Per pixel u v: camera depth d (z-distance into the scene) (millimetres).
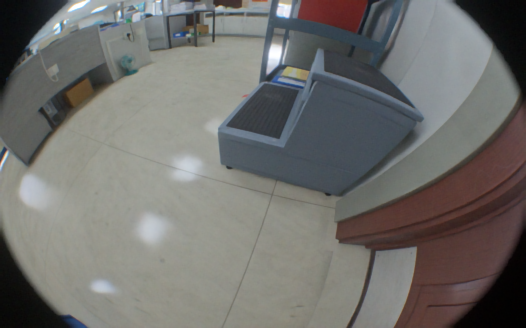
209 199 462
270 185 513
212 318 234
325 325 225
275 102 474
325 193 507
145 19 1150
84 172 437
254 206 465
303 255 383
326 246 402
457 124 118
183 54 1451
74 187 386
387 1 198
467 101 89
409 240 249
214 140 607
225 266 346
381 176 306
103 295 177
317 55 289
